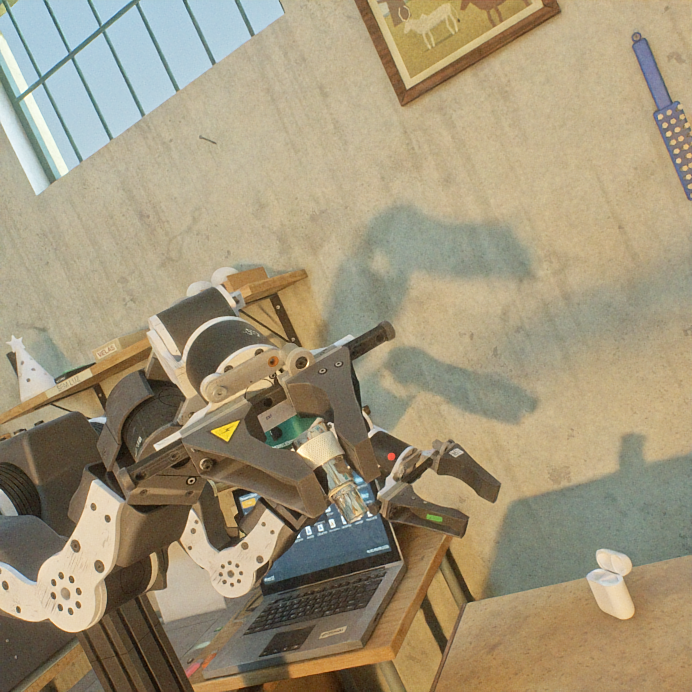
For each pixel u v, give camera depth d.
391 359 1.445
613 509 1.344
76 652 1.673
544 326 1.309
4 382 1.899
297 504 0.329
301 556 1.361
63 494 0.713
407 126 1.315
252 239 1.500
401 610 1.119
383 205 1.370
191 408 0.454
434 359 1.409
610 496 1.340
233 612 1.549
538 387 1.342
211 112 1.463
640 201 1.195
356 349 0.407
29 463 0.696
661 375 1.251
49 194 1.680
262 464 0.324
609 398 1.296
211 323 0.425
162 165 1.540
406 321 1.411
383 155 1.346
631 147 1.180
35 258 1.747
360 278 1.427
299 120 1.393
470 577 1.499
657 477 1.298
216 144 1.477
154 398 0.483
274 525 0.820
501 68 1.228
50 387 1.553
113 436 0.493
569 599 0.739
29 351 1.834
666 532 1.316
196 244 1.557
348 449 0.328
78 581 0.492
